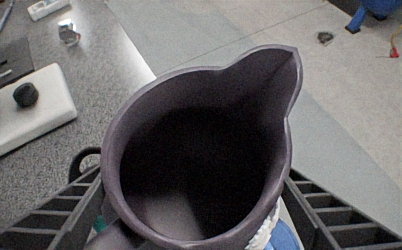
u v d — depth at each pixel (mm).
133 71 744
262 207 113
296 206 102
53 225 91
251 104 157
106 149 116
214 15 2338
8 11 973
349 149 1578
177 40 2192
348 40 2076
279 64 141
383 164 1508
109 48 805
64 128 660
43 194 570
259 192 237
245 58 133
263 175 229
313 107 1756
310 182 113
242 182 256
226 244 108
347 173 1500
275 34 2155
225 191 269
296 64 132
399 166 1491
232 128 234
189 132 257
